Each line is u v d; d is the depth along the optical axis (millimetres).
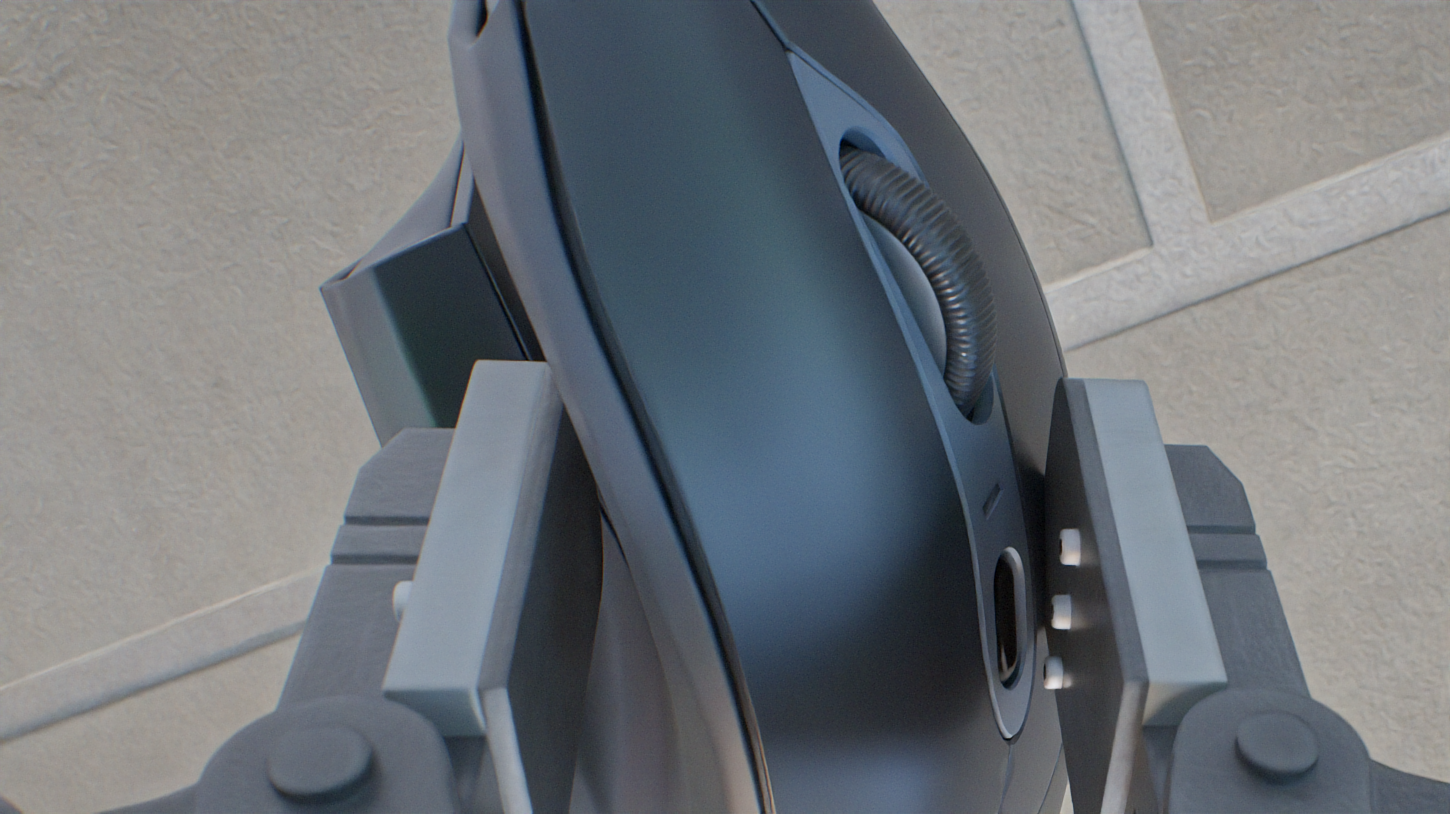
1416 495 354
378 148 401
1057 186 357
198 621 458
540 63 94
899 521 109
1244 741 90
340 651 94
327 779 79
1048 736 137
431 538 97
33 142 429
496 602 93
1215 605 108
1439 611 359
